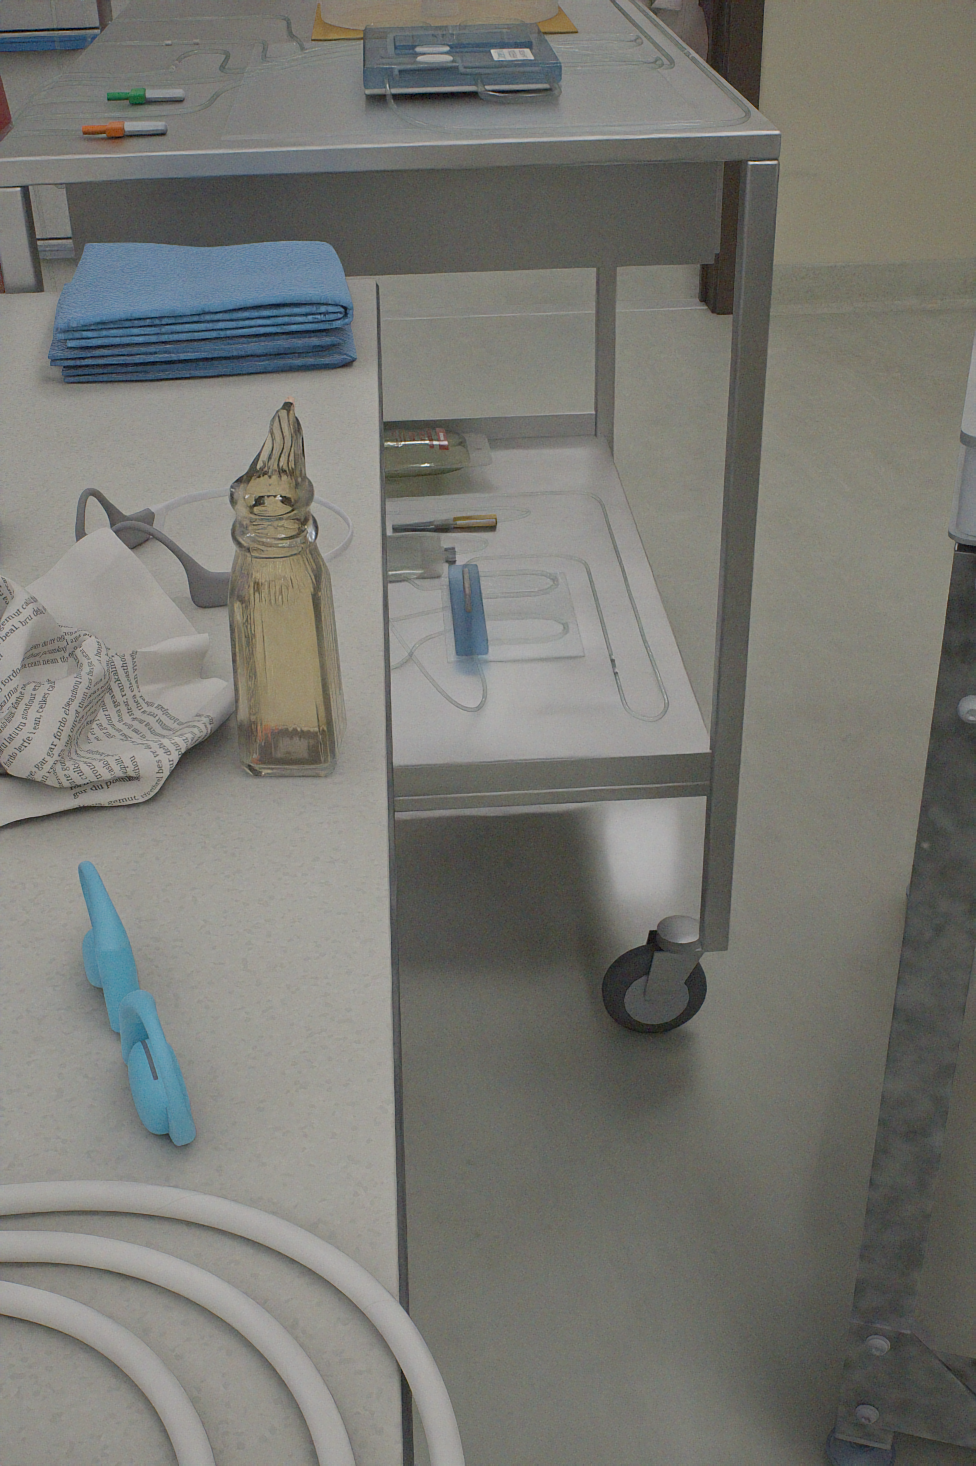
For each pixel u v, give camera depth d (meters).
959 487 0.867
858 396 3.143
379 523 0.812
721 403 3.123
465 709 1.557
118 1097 0.471
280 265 1.084
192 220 1.284
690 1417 1.243
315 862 0.568
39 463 0.889
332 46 1.523
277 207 1.283
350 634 0.712
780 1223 1.404
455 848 1.889
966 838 0.901
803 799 1.962
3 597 0.594
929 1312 1.321
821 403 3.114
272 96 1.310
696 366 3.308
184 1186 0.441
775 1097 1.535
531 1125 1.510
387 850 0.574
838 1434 1.167
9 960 0.525
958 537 0.814
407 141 1.150
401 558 1.846
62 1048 0.489
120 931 0.486
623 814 1.942
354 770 0.618
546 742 1.503
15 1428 0.378
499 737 1.513
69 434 0.926
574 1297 1.342
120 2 2.788
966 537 0.813
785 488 2.767
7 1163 0.449
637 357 3.362
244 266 1.086
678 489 2.771
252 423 0.935
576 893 1.812
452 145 1.150
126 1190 0.430
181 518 0.822
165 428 0.931
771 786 1.987
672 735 1.510
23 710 0.580
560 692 1.581
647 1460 1.212
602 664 1.627
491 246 1.309
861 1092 1.538
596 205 1.298
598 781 1.435
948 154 3.466
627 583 1.781
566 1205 1.427
